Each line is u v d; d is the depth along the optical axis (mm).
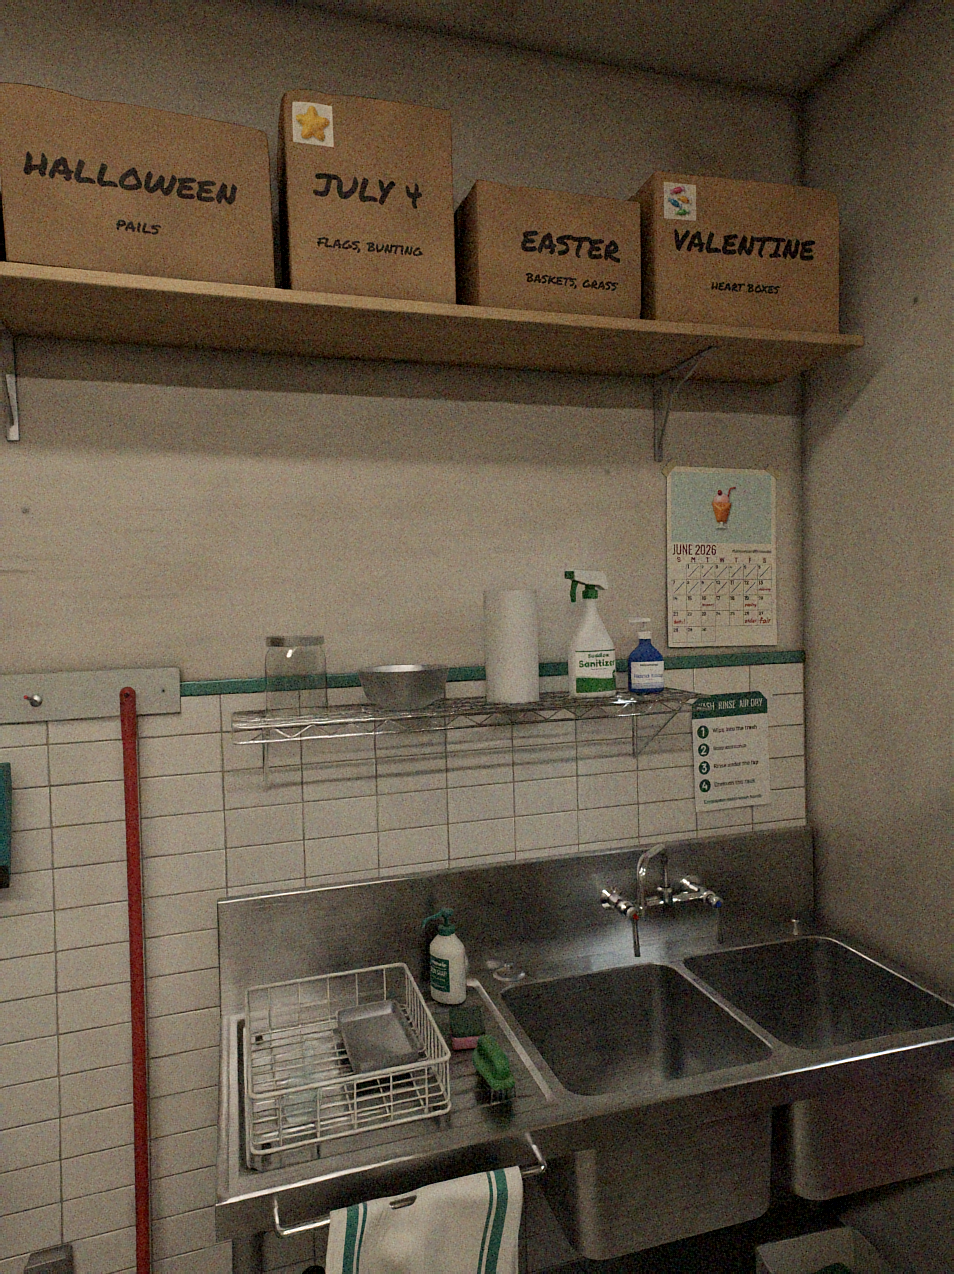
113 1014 1627
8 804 1497
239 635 1682
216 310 1435
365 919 1725
